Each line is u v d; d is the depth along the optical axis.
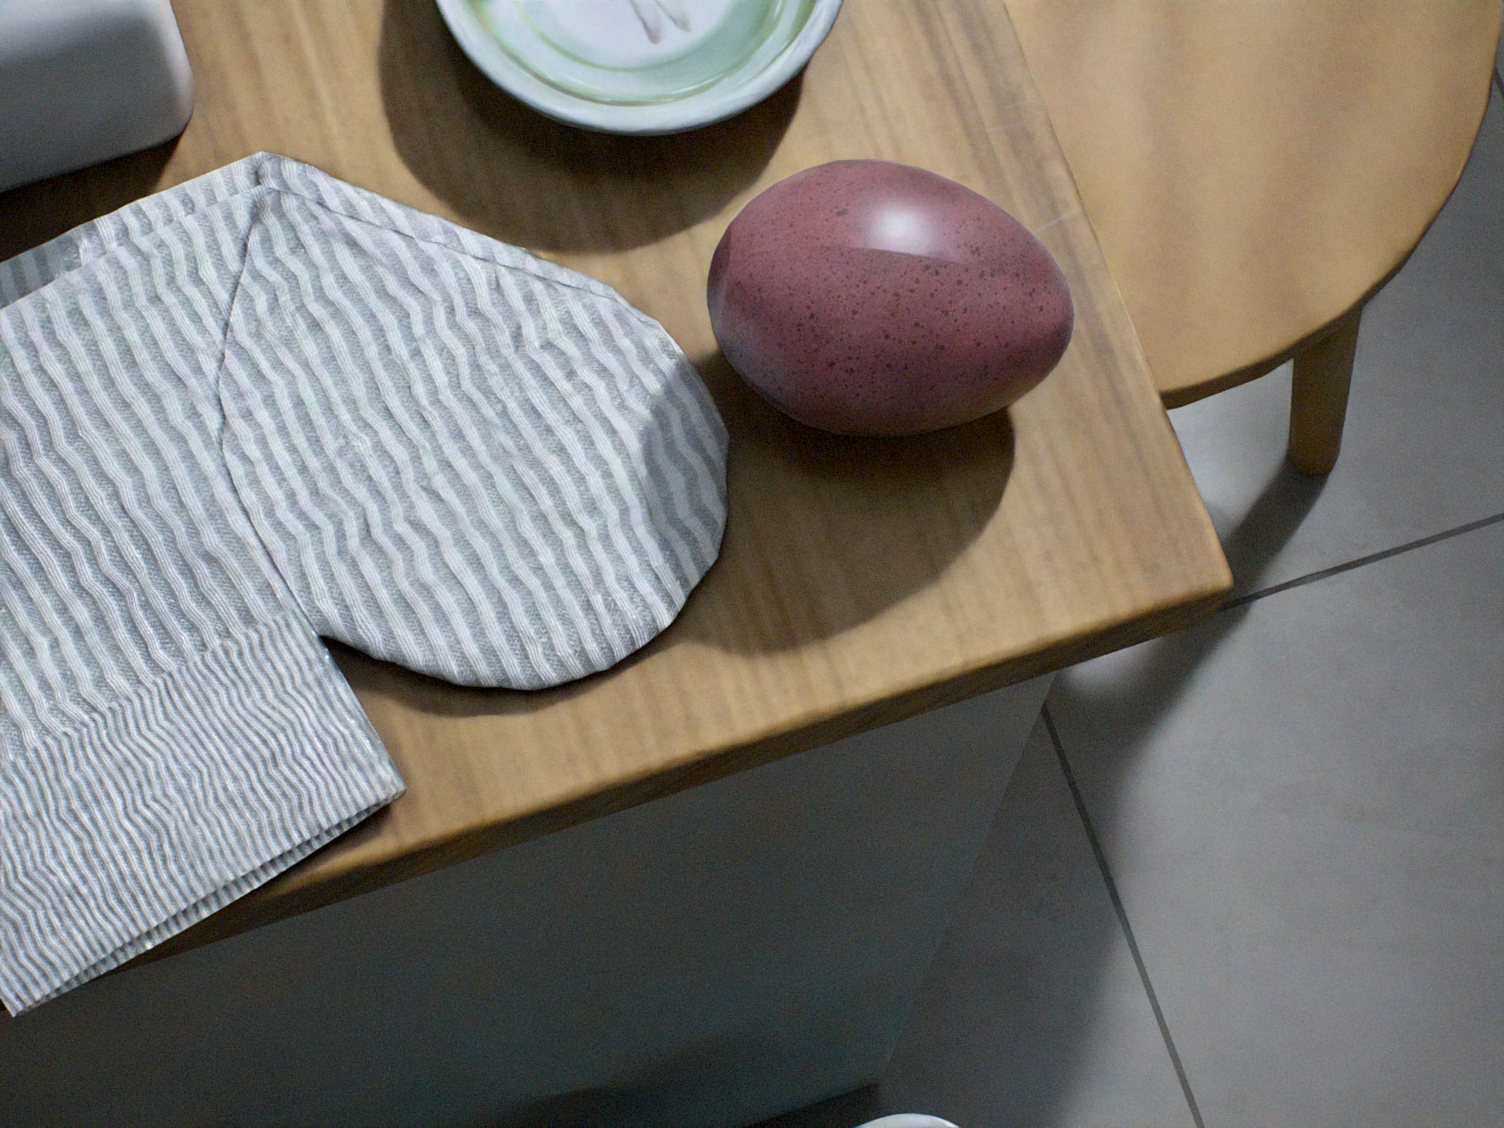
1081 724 1.443
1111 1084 1.393
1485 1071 1.398
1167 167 1.036
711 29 0.705
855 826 0.837
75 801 0.648
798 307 0.637
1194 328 1.019
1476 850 1.429
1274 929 1.416
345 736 0.654
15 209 0.698
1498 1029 1.404
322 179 0.697
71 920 0.642
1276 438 1.488
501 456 0.673
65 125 0.671
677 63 0.702
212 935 0.667
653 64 0.702
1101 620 0.674
